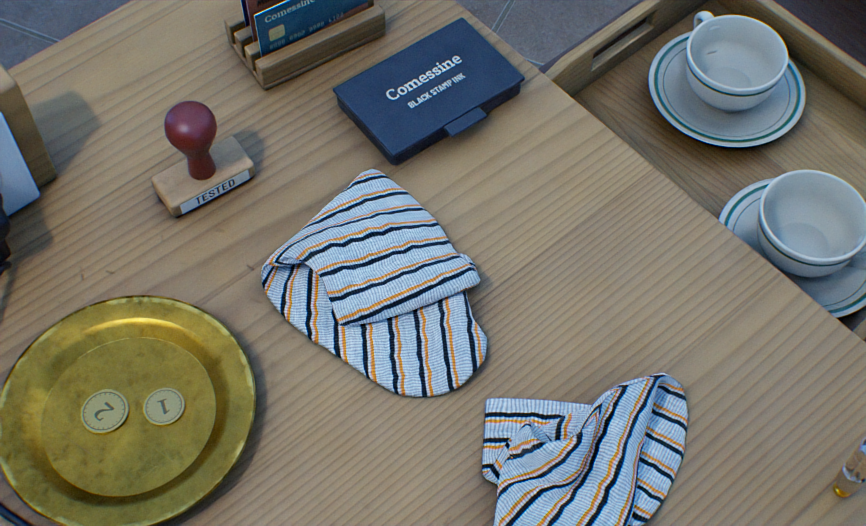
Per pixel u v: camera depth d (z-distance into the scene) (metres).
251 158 0.803
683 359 0.720
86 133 0.815
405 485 0.677
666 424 0.693
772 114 1.092
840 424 0.697
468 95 0.811
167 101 0.831
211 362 0.709
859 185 1.064
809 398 0.706
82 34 0.865
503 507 0.649
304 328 0.728
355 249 0.734
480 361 0.708
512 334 0.730
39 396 0.698
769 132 1.074
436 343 0.718
